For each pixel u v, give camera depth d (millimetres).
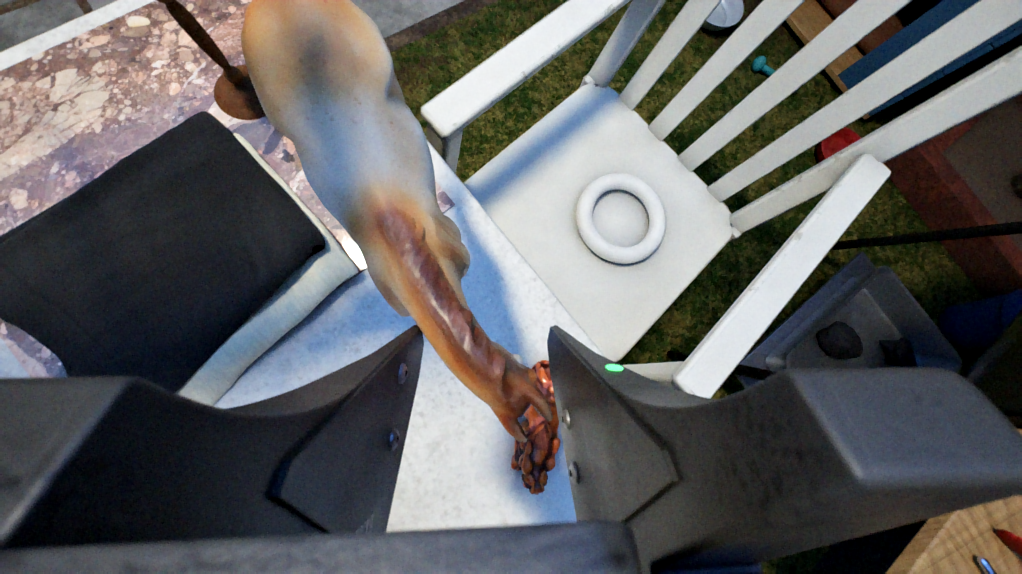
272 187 338
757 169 657
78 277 308
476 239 383
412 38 1203
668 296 696
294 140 135
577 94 742
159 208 324
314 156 137
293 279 338
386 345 112
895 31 1370
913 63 454
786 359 879
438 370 355
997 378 490
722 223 741
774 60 1414
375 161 139
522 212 681
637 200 721
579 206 675
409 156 149
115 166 322
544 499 350
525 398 134
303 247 322
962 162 1373
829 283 1033
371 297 358
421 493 335
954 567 392
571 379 113
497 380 126
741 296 473
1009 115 1451
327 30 127
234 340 318
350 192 140
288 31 126
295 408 63
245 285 322
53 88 345
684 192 740
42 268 304
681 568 66
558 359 130
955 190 1269
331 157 136
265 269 326
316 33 127
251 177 337
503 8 1273
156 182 326
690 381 439
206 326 311
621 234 704
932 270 1356
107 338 307
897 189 1396
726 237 737
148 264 316
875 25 455
